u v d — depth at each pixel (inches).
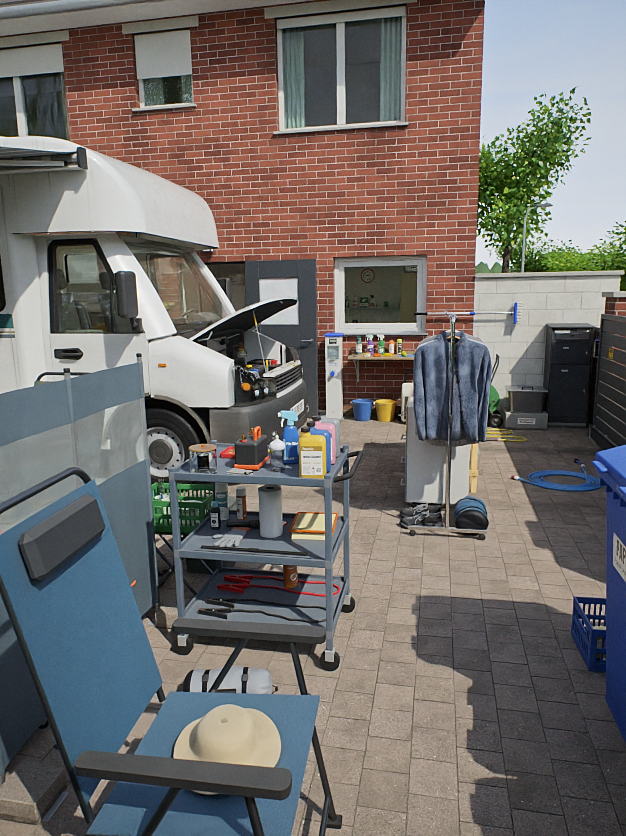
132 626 69.88
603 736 89.37
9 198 186.76
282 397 213.47
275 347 258.71
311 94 403.75
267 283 315.71
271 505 112.74
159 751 64.67
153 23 304.56
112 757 51.93
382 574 141.99
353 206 303.18
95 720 60.08
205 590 121.40
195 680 96.33
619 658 89.12
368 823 75.32
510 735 89.89
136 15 300.43
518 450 250.47
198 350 193.52
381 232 303.01
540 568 143.76
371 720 93.51
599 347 255.99
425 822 75.33
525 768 83.60
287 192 308.20
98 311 285.04
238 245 318.59
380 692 100.05
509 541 159.53
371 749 87.55
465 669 105.82
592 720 92.73
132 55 309.91
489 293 298.64
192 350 192.87
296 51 304.61
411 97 288.05
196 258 256.66
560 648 111.52
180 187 240.50
